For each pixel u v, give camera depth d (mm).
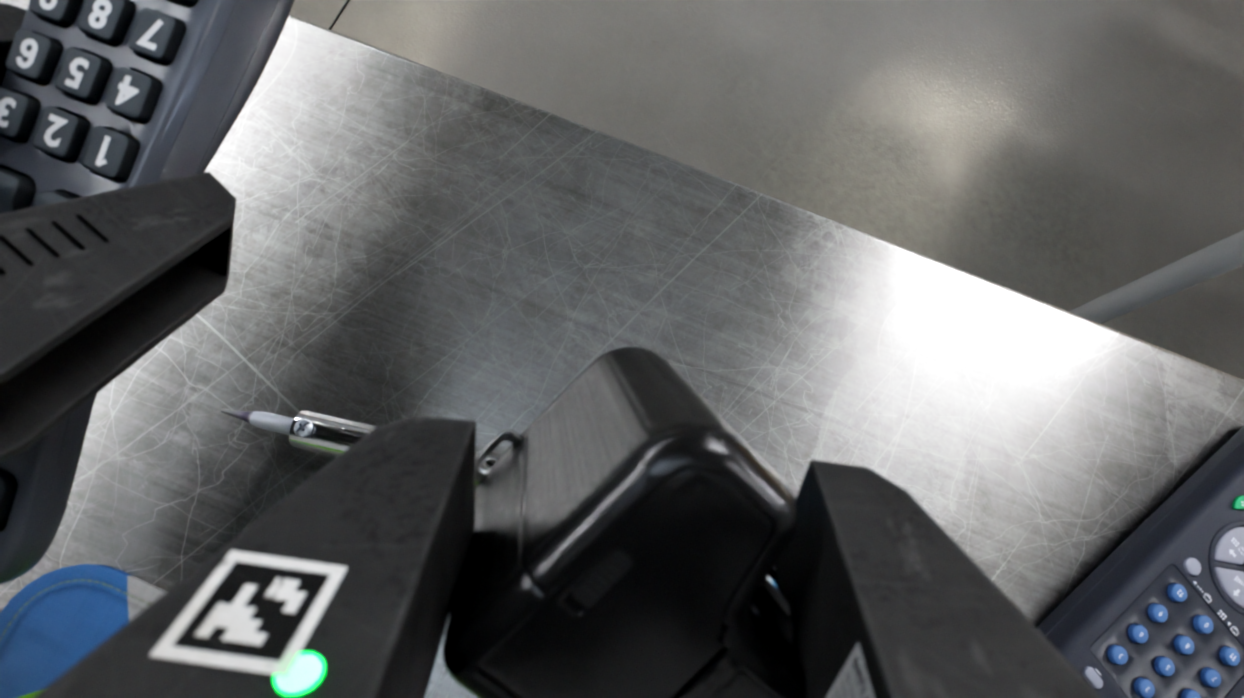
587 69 1337
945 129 1377
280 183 249
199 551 212
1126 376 259
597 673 90
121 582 206
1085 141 1402
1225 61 1503
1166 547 219
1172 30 1513
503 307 244
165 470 218
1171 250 1347
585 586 87
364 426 216
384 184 253
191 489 217
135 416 222
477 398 234
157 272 130
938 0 1471
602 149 265
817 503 103
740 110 1343
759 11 1417
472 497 111
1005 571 234
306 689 64
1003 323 261
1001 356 257
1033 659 80
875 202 1313
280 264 240
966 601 87
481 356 238
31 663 197
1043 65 1448
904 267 263
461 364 237
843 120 1359
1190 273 796
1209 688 207
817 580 99
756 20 1409
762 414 242
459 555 105
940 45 1437
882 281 261
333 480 89
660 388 107
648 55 1360
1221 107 1464
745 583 91
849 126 1357
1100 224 1348
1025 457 246
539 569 87
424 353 236
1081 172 1379
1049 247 1322
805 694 97
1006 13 1479
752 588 92
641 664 91
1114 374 259
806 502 108
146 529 212
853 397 247
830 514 97
